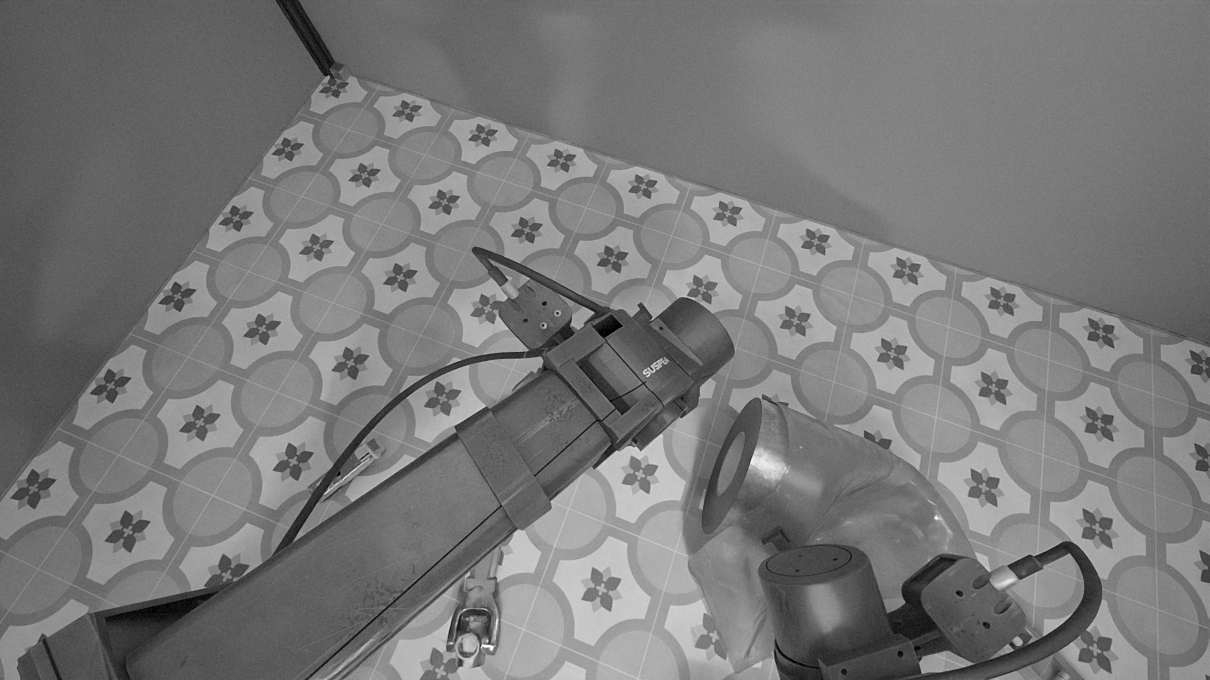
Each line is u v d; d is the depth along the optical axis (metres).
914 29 0.405
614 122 0.626
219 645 0.160
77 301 0.525
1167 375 0.590
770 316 0.607
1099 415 0.572
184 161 0.581
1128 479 0.547
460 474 0.206
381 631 0.174
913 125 0.482
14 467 0.522
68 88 0.459
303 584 0.174
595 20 0.503
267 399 0.560
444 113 0.708
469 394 0.566
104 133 0.497
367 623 0.172
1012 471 0.548
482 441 0.212
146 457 0.535
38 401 0.522
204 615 0.163
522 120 0.686
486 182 0.668
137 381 0.564
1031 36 0.380
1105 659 0.486
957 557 0.292
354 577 0.178
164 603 0.181
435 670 0.472
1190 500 0.540
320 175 0.667
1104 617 0.499
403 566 0.184
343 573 0.178
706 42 0.481
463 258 0.627
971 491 0.539
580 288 0.615
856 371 0.585
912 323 0.607
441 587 0.189
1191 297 0.550
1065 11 0.358
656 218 0.653
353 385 0.567
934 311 0.614
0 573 0.494
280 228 0.637
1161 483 0.546
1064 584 0.509
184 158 0.580
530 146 0.690
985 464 0.550
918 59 0.425
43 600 0.486
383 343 0.586
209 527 0.512
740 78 0.504
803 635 0.243
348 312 0.598
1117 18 0.351
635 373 0.248
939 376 0.584
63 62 0.450
